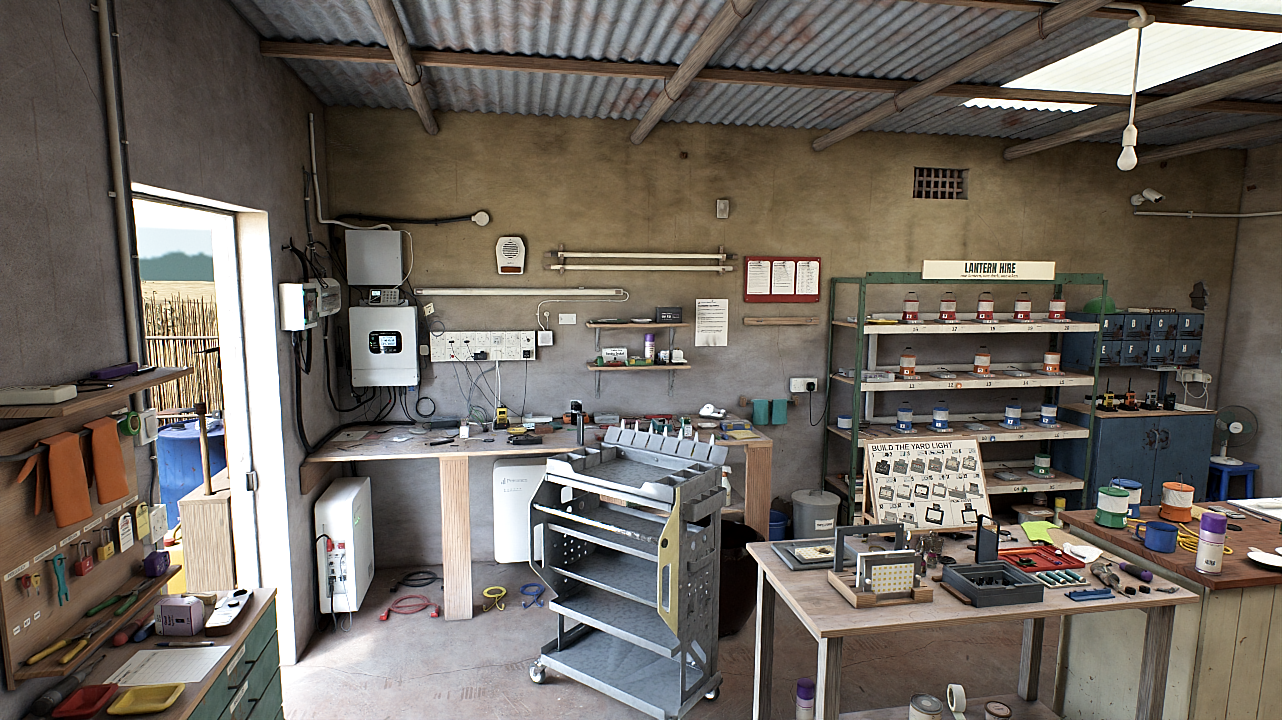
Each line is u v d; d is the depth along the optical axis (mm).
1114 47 2960
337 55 2881
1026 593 1966
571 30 2751
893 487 2359
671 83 3069
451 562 3528
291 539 3118
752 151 4246
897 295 4553
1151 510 2634
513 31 2764
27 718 1408
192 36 2224
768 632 2372
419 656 3238
